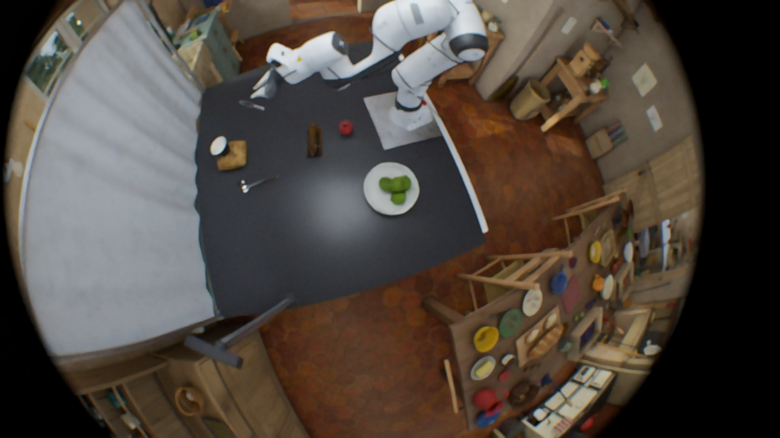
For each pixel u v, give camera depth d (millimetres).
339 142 1017
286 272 841
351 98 1097
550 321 715
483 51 391
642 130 869
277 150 1006
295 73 515
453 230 894
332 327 1449
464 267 1582
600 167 1844
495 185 1794
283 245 875
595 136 1777
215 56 1528
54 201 142
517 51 1351
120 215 420
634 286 929
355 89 1116
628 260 727
